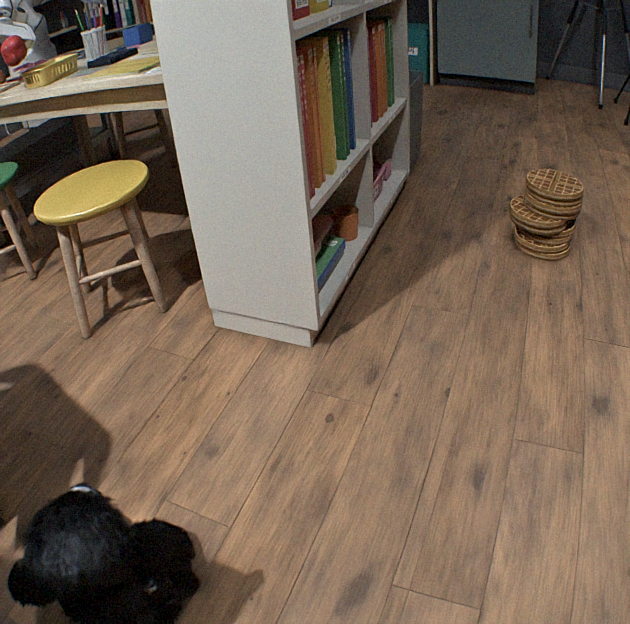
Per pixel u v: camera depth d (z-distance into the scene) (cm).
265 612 71.9
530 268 134.2
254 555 79.7
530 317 118.6
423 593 71.9
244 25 81.0
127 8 358.9
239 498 88.7
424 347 114.4
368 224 142.9
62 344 127.7
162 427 103.0
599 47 274.2
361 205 140.5
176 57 89.5
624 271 129.5
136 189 116.3
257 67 84.8
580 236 145.2
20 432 104.2
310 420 101.4
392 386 106.3
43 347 127.5
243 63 85.3
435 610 69.5
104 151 253.0
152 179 209.8
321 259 124.7
